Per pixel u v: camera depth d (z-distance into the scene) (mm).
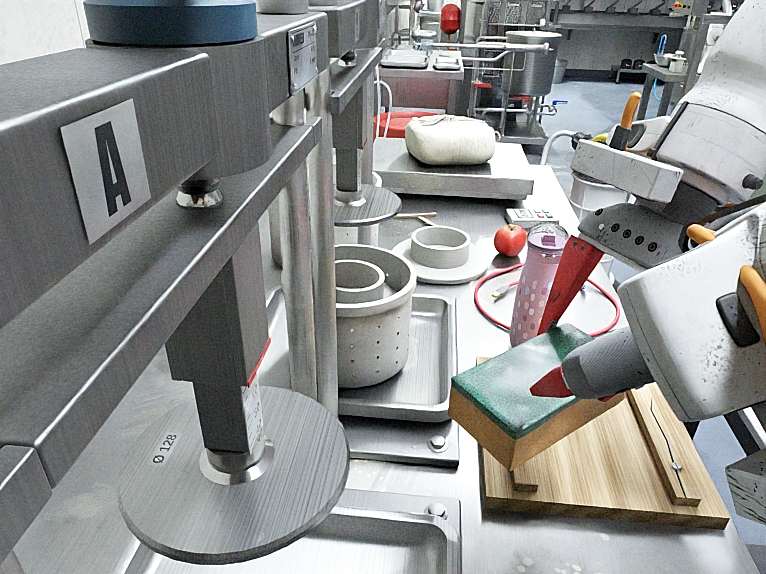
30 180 106
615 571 519
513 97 5133
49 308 166
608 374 298
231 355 259
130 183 140
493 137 1353
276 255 1033
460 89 5056
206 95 184
